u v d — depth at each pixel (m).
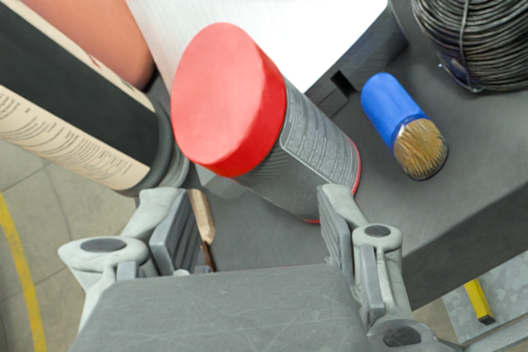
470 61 0.251
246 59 0.237
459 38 0.242
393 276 0.118
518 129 0.265
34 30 0.325
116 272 0.104
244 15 0.343
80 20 0.401
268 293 0.055
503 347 0.894
